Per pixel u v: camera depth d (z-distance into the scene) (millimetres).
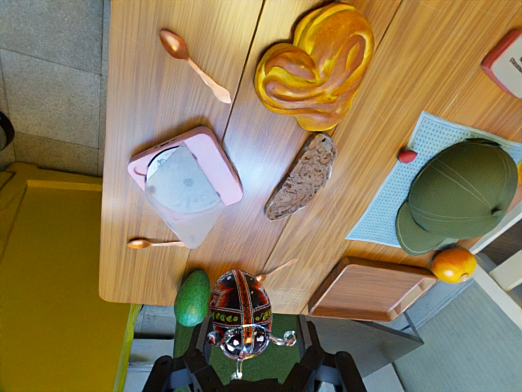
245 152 450
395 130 463
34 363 700
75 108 1090
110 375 727
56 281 872
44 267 894
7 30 918
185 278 612
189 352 203
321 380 202
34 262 897
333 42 322
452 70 415
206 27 341
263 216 536
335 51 329
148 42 342
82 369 720
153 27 334
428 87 426
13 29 919
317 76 349
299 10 344
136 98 379
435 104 444
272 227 556
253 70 378
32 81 1015
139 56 350
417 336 1789
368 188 529
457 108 454
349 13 318
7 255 889
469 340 1947
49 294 836
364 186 525
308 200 510
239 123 420
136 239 527
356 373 185
